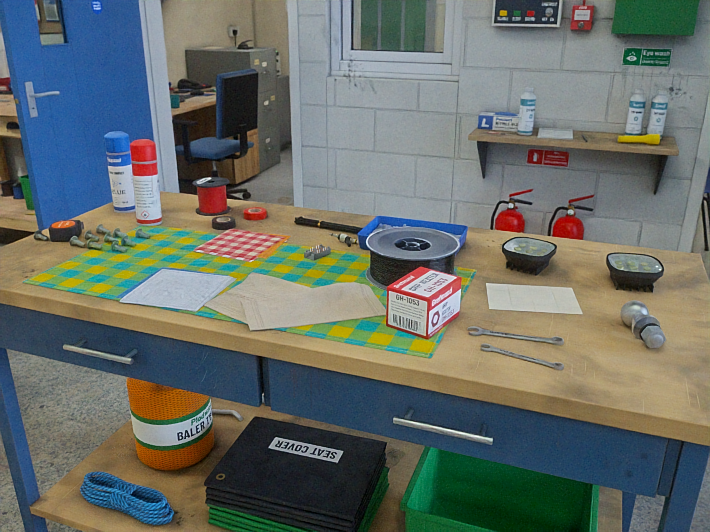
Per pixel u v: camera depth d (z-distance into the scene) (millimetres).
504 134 3015
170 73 5441
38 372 2740
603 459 1058
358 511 1527
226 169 5318
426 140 3390
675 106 2930
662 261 1532
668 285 1405
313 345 1165
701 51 2820
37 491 1731
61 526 1945
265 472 1627
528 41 3050
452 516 1673
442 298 1189
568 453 1077
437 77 3315
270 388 1255
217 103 4317
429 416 1148
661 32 2722
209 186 1811
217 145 4651
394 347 1157
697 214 3049
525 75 3107
